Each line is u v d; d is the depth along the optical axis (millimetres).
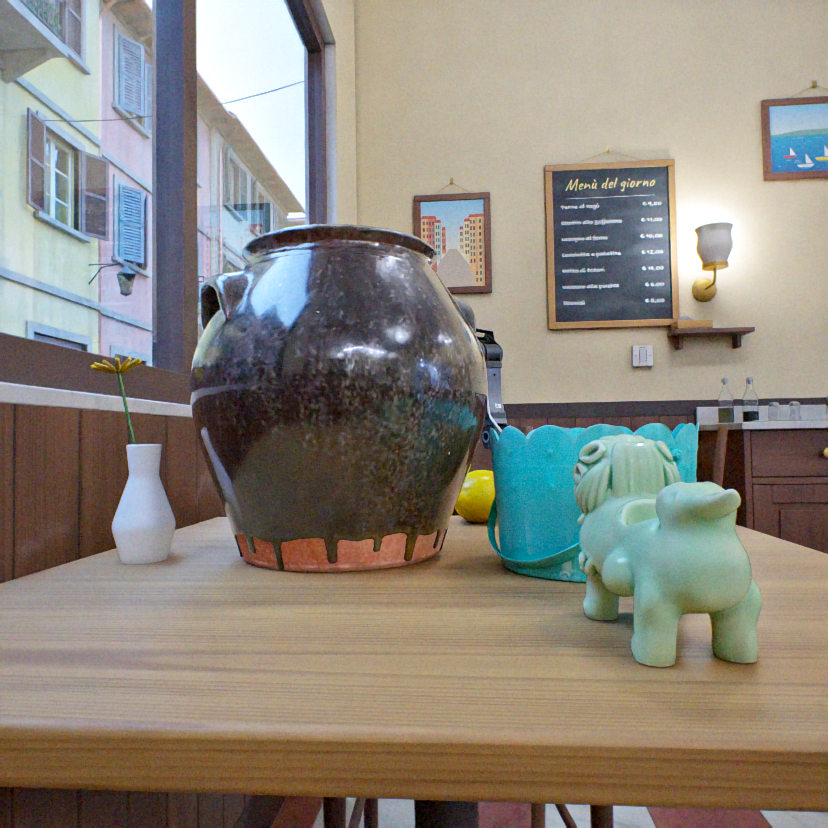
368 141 2757
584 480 414
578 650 356
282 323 548
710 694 293
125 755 269
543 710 278
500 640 376
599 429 511
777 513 2163
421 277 611
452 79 2736
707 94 2643
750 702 283
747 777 248
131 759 268
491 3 2733
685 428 527
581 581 522
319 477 549
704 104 2643
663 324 2607
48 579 568
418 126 2741
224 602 476
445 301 617
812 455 2151
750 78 2631
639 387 2624
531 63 2709
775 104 2601
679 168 2642
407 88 2751
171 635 396
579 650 356
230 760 265
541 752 254
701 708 278
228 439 569
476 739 257
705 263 2478
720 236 2437
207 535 825
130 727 271
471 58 2732
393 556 591
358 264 581
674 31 2663
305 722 270
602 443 419
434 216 2709
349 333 541
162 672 332
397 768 259
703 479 2554
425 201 2711
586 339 2649
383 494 565
